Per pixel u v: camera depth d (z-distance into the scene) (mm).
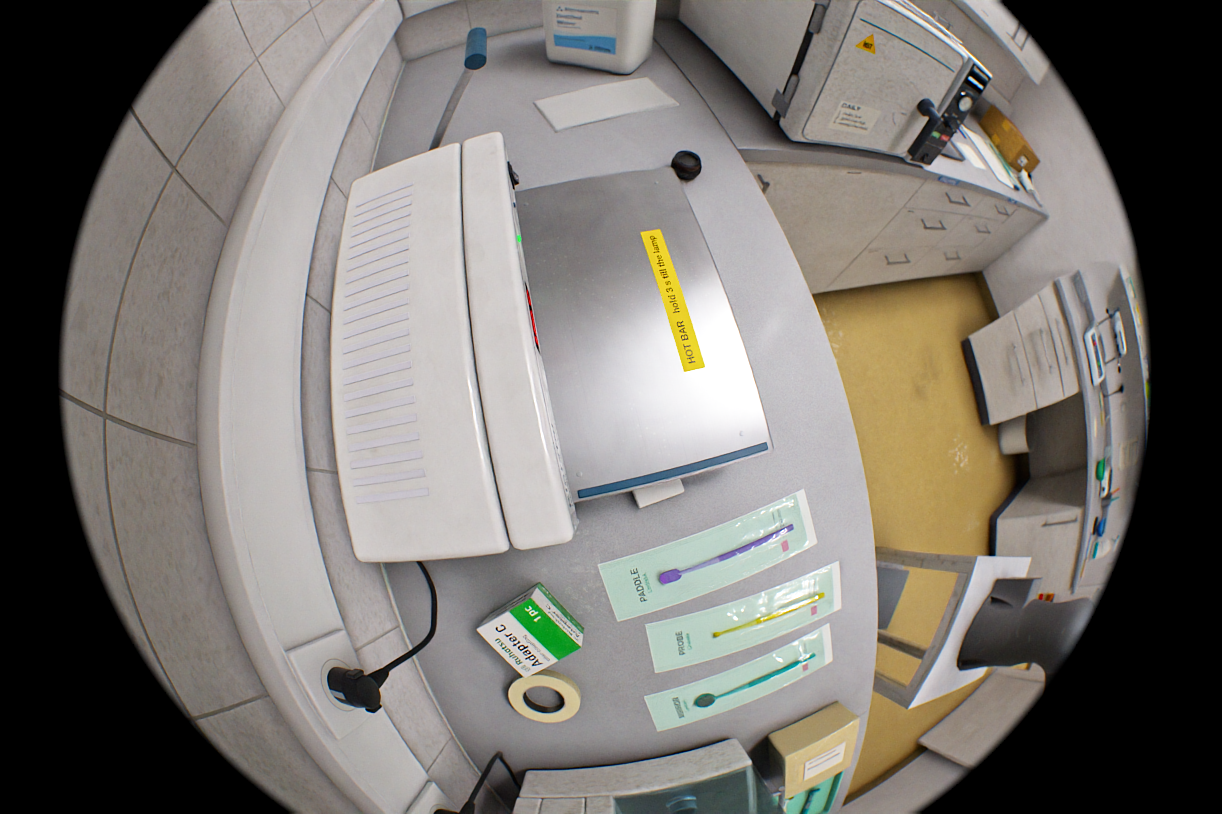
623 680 365
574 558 408
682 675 366
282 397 247
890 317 1485
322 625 196
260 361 222
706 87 616
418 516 262
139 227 76
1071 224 533
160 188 90
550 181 537
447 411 283
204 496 147
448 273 313
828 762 231
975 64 209
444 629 378
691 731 336
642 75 622
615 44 540
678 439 369
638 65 617
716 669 367
